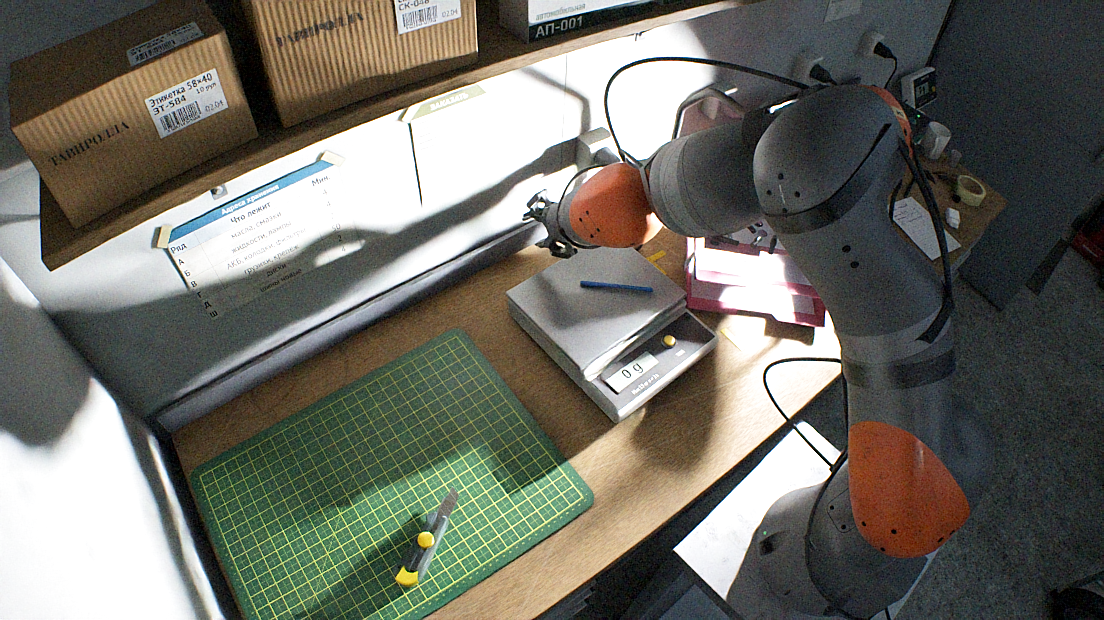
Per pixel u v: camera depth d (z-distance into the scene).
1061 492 1.886
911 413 0.581
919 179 0.525
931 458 0.576
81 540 0.529
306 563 0.897
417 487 0.993
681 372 1.130
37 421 0.561
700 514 1.884
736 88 1.398
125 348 0.871
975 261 2.491
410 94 0.646
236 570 0.877
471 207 1.192
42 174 0.443
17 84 0.446
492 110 1.054
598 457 1.045
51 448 0.566
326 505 0.963
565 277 1.200
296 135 0.592
